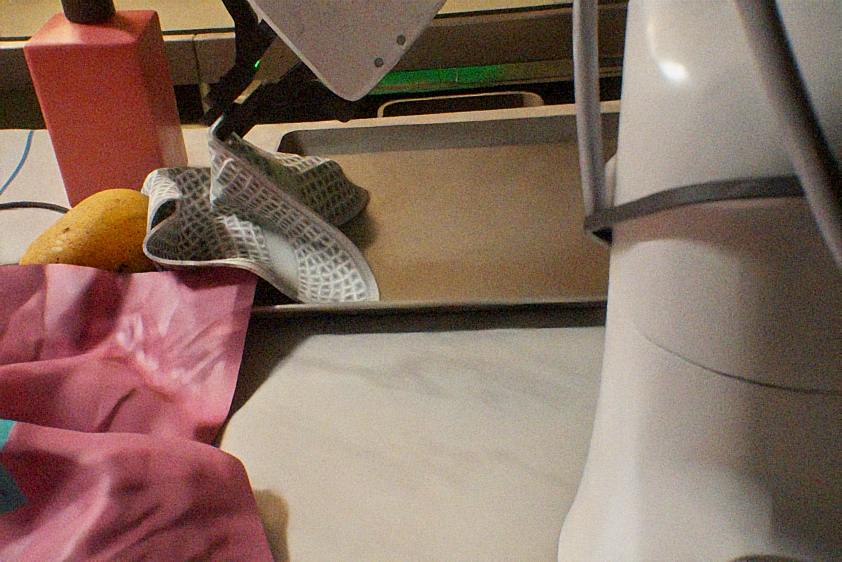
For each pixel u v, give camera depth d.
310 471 0.465
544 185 0.704
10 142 0.844
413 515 0.435
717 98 0.255
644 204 0.275
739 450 0.296
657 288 0.291
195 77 1.006
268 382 0.527
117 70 0.662
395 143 0.780
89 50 0.655
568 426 0.479
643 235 0.289
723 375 0.286
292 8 0.538
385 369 0.529
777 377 0.278
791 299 0.263
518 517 0.430
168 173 0.664
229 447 0.484
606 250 0.619
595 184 0.306
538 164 0.735
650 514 0.328
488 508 0.436
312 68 0.554
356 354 0.543
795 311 0.265
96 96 0.672
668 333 0.294
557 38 0.979
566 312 0.564
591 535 0.369
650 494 0.326
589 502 0.372
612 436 0.342
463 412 0.493
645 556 0.335
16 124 1.283
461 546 0.418
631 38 0.287
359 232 0.664
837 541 0.296
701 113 0.257
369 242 0.651
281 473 0.465
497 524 0.428
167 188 0.596
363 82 0.554
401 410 0.498
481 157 0.754
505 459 0.462
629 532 0.342
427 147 0.776
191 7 1.069
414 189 0.715
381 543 0.423
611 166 0.341
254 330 0.572
